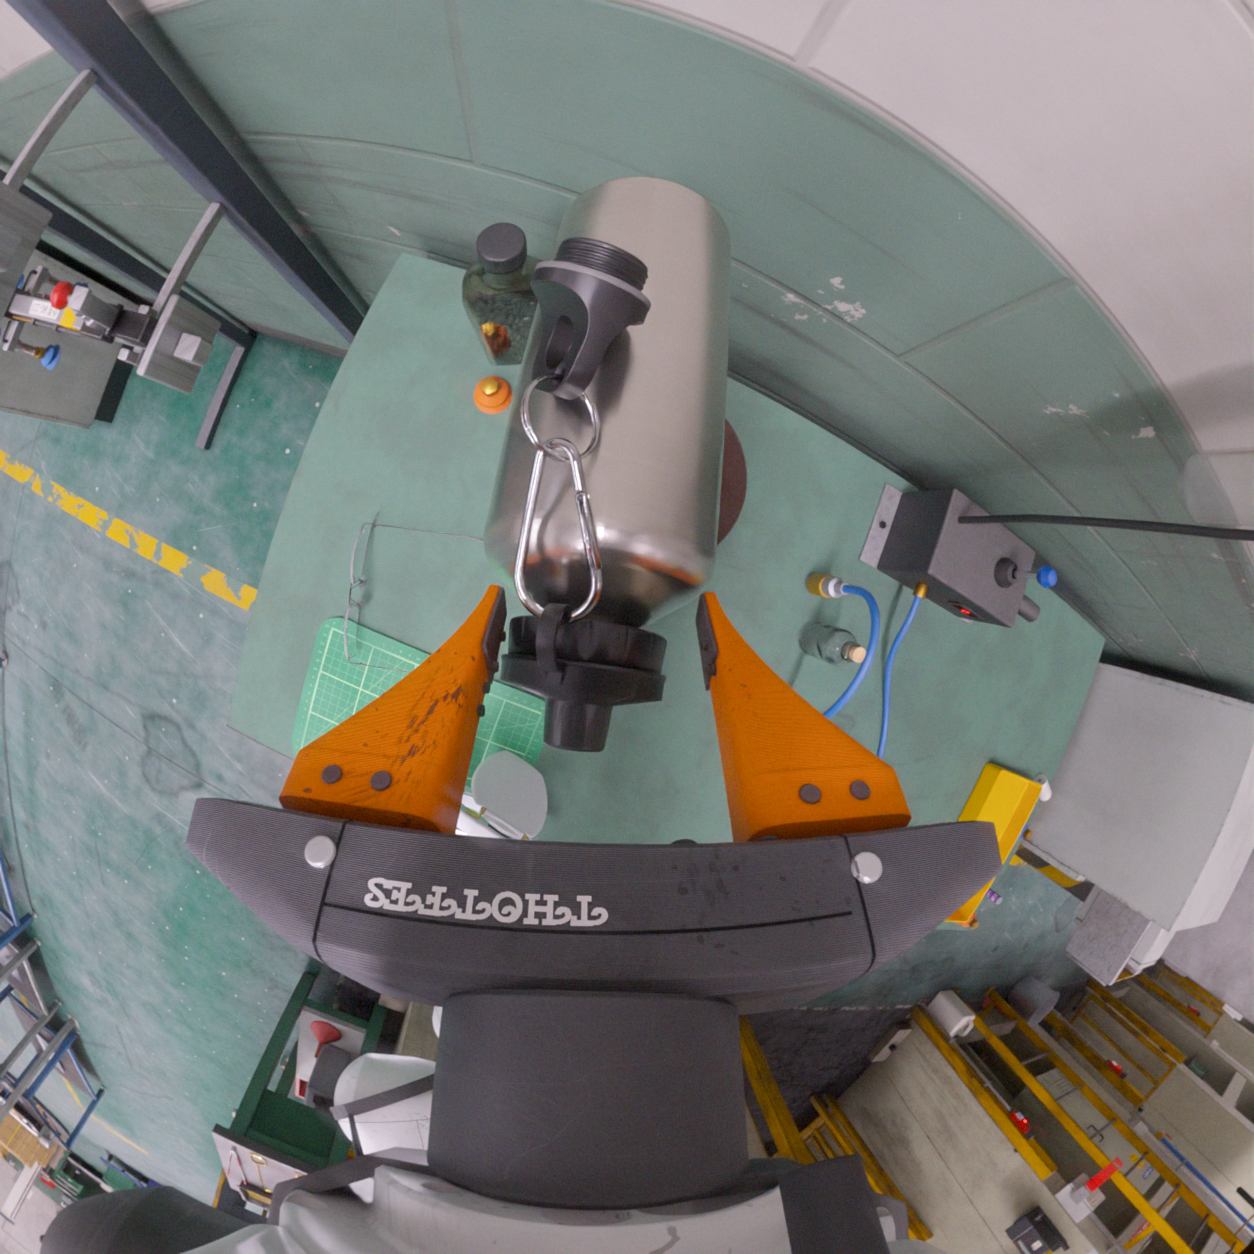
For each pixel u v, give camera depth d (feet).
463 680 0.379
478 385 1.535
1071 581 1.974
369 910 0.211
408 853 0.238
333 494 1.569
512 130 0.865
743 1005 0.231
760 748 0.335
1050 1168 2.155
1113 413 0.855
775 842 0.256
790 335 1.405
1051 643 2.031
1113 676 2.427
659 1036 0.167
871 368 1.364
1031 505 1.580
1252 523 0.696
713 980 0.198
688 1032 0.173
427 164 1.055
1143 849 1.760
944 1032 5.246
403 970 0.193
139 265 2.000
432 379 1.562
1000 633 1.969
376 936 0.201
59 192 1.006
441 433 1.591
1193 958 1.822
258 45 0.509
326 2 0.421
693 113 0.689
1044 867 3.995
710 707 1.825
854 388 1.533
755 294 1.270
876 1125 5.153
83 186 1.018
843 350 1.346
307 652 1.623
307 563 1.586
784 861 0.244
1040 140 0.383
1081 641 2.069
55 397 2.650
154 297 3.127
